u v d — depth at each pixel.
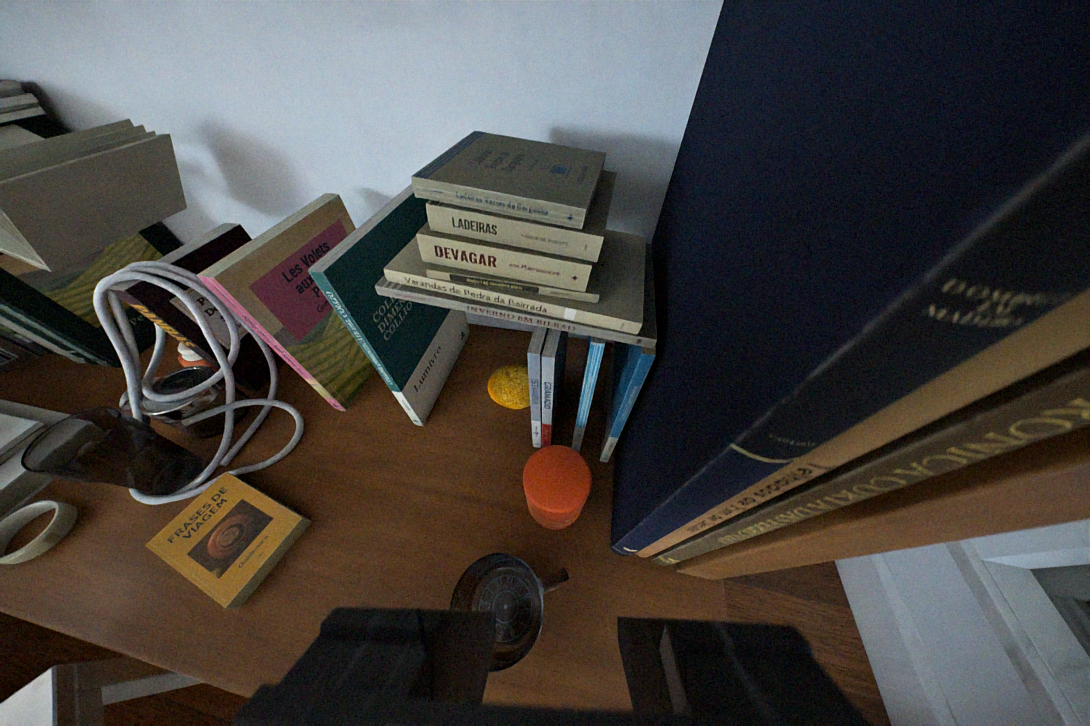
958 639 0.622
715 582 0.309
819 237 0.087
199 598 0.305
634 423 0.302
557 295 0.223
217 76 0.334
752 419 0.106
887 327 0.066
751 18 0.163
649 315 0.237
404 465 0.389
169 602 0.303
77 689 0.267
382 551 0.329
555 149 0.239
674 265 0.243
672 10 0.236
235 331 0.392
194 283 0.349
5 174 0.263
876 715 0.709
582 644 0.280
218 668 0.273
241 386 0.460
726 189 0.161
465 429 0.421
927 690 0.647
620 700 0.258
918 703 0.657
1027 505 0.097
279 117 0.353
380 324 0.304
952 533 0.122
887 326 0.066
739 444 0.114
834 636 0.797
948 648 0.635
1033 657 0.516
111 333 0.344
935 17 0.064
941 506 0.108
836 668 0.759
